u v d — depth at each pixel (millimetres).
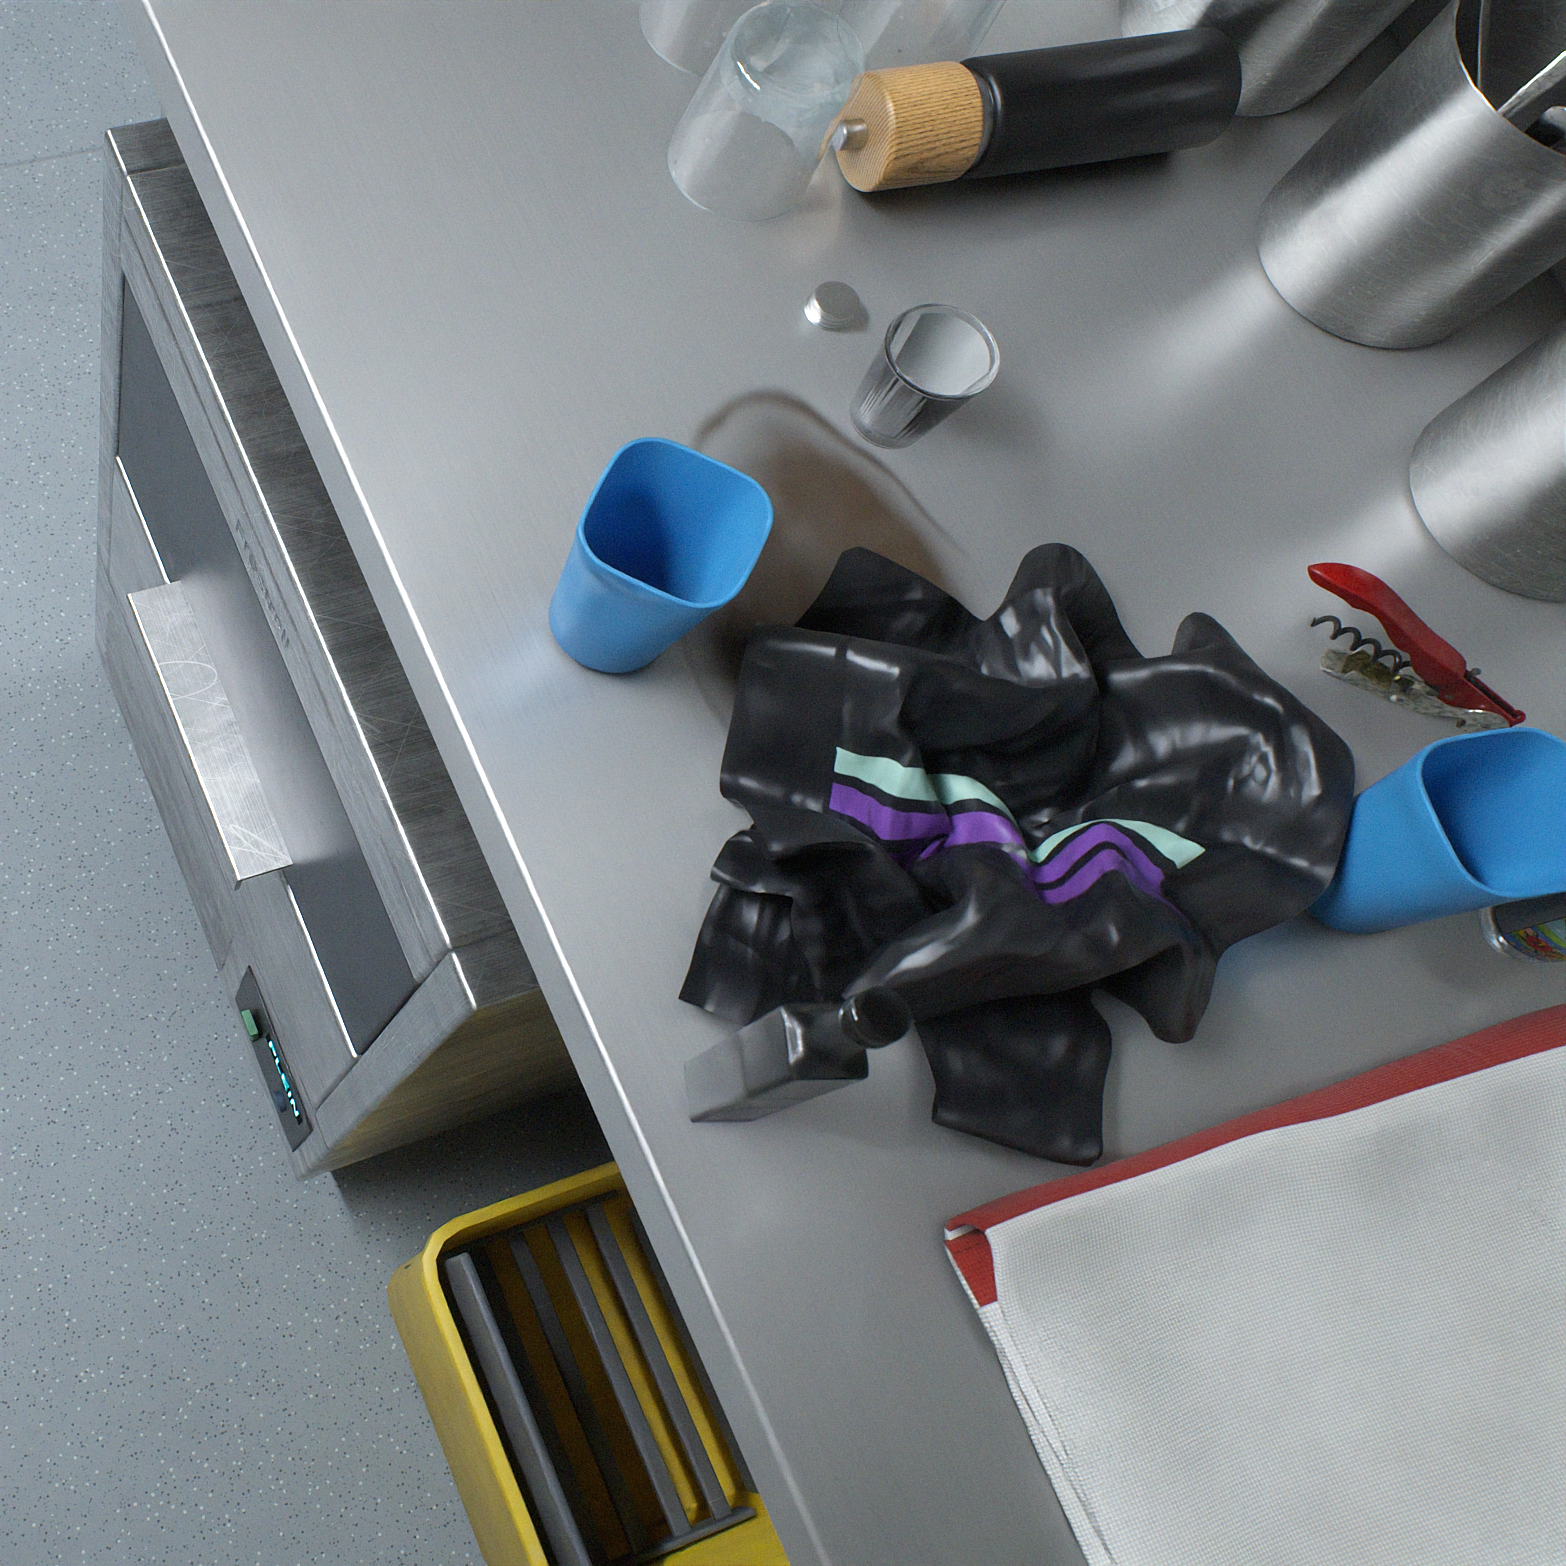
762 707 744
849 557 784
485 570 783
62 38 1946
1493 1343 715
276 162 842
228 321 925
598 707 768
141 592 1146
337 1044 1130
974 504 830
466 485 797
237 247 842
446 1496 1495
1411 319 866
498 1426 1305
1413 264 835
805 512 815
